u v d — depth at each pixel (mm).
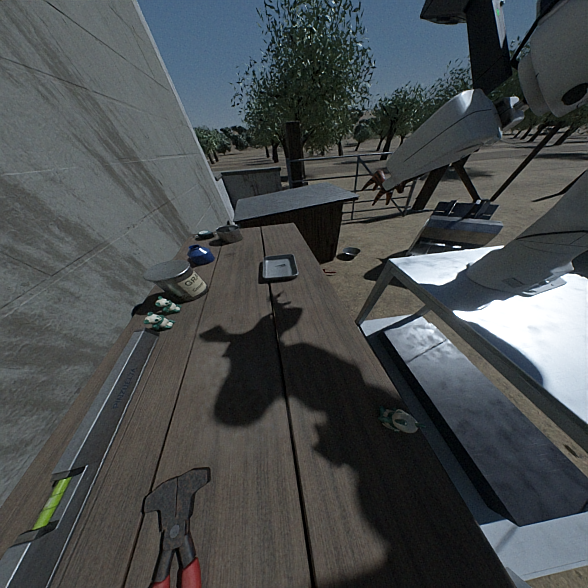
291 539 191
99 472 239
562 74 129
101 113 571
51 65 448
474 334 362
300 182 2437
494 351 332
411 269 539
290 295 503
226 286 554
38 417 285
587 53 119
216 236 887
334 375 323
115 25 772
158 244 692
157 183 792
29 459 267
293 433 261
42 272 334
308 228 1567
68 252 383
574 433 252
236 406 293
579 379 280
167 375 341
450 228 1342
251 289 535
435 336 857
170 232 797
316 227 1572
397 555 180
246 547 188
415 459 232
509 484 486
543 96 141
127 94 735
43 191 366
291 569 177
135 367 334
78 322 370
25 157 352
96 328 401
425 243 1699
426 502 205
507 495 471
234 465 238
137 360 342
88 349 376
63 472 213
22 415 270
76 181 439
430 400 654
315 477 225
